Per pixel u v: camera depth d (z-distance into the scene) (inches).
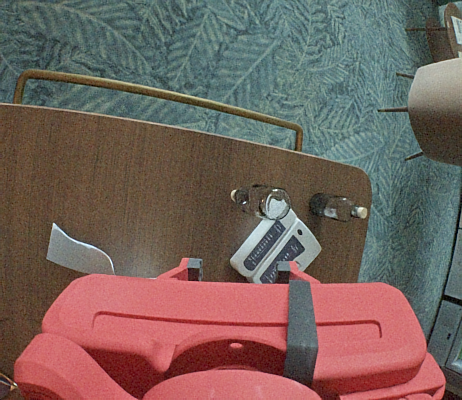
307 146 64.69
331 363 4.43
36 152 12.05
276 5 56.99
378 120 75.82
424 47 87.66
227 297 6.36
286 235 17.58
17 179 11.77
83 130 12.94
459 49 70.33
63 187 12.84
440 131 60.80
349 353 4.60
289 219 17.51
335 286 6.71
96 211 13.68
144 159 14.46
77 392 2.95
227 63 53.71
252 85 56.69
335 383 4.28
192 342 4.58
